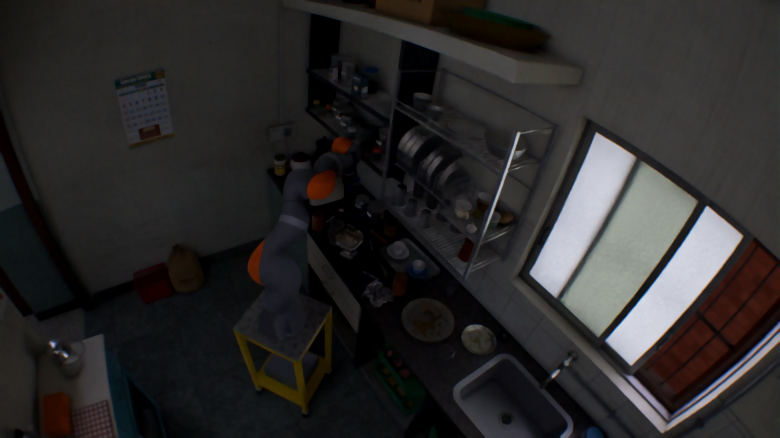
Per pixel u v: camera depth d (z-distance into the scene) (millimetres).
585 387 1388
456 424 1388
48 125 1547
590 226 1320
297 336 1676
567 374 1502
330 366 2255
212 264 3008
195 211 2632
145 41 1674
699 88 724
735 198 714
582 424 1378
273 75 2337
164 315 2514
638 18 808
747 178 662
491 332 1778
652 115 900
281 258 1463
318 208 2454
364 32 2116
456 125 1482
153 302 2587
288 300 1538
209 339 2430
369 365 2392
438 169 1609
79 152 1789
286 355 1587
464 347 1710
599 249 1306
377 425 2107
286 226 1495
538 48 1188
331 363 2433
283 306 1560
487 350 1696
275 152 2750
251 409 2075
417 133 1643
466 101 1614
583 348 1411
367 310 1836
